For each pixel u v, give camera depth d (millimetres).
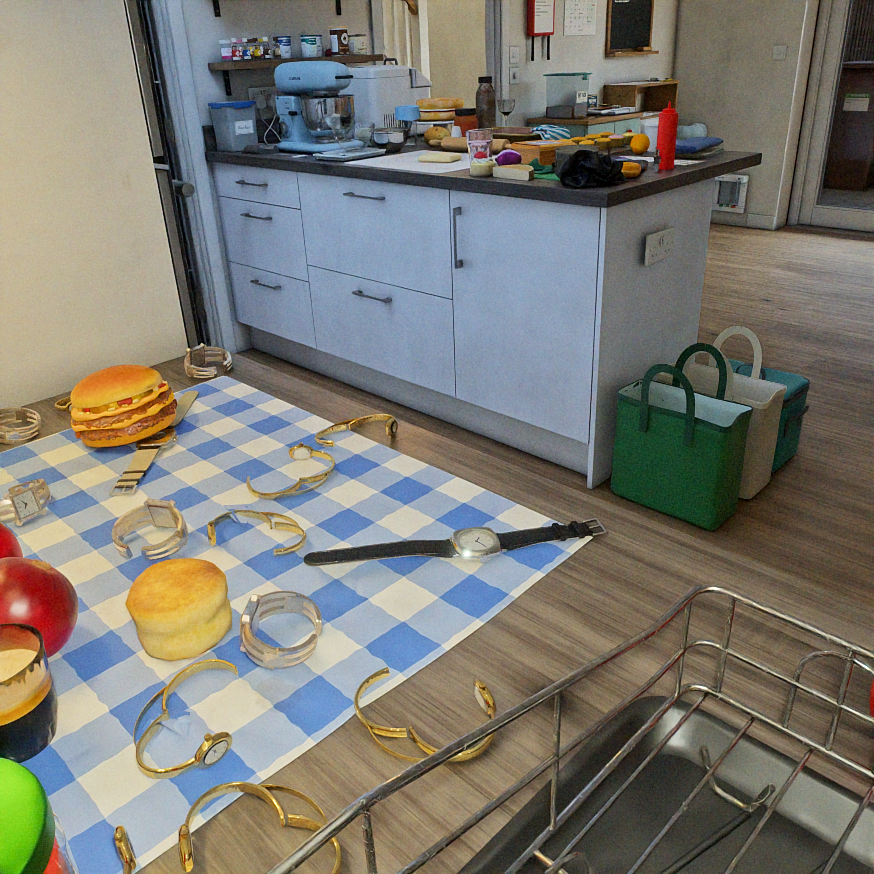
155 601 513
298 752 453
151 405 801
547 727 463
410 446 795
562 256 2245
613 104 5169
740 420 2146
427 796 423
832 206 5491
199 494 723
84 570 623
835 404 2961
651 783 420
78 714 485
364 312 2978
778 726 409
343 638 539
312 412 880
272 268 3317
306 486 729
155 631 511
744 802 401
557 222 2217
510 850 375
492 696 467
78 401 788
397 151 3022
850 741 444
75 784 438
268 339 3663
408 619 554
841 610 545
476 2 6688
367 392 3246
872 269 4590
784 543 2173
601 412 2379
